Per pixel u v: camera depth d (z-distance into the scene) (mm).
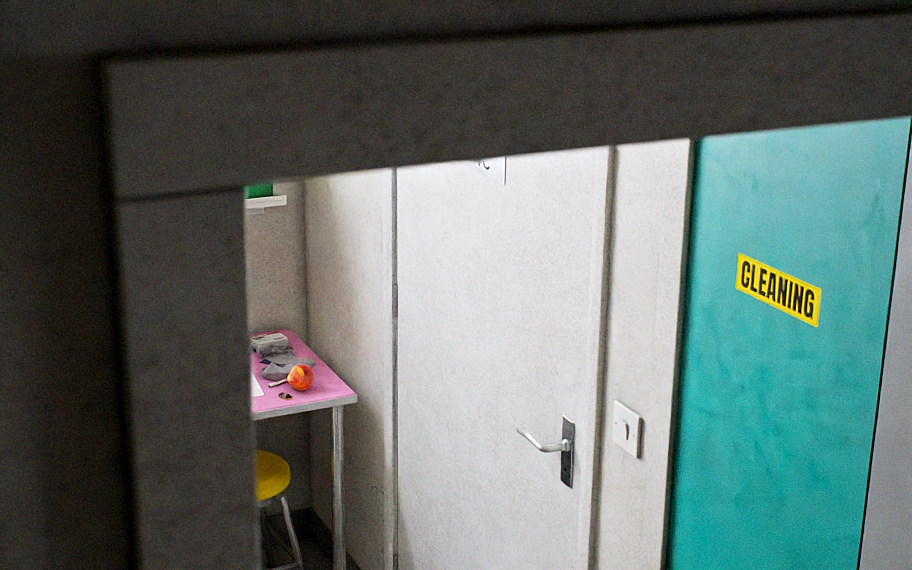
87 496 684
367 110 673
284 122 656
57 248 640
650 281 2422
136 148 629
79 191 637
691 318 2319
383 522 3843
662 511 2457
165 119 630
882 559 1957
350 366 3929
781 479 2148
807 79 787
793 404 2097
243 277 671
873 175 1873
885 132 1842
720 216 2207
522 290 2884
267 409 3632
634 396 2521
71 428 670
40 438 664
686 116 758
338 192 3835
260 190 3837
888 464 1920
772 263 2100
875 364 1918
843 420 1995
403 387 3578
